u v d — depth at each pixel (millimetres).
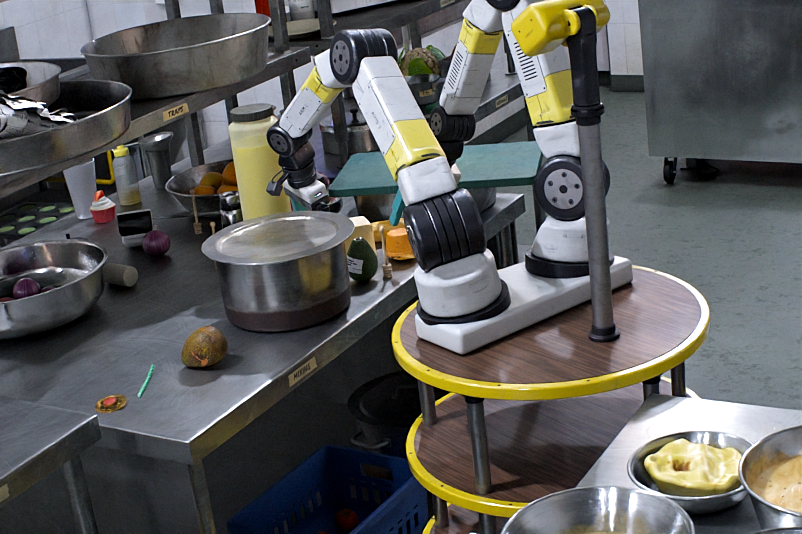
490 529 2343
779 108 5610
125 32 3322
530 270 2528
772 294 4694
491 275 2349
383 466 3132
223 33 3360
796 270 4874
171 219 3448
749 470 1782
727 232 5344
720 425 2074
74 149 2574
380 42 2487
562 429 2509
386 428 3196
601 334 2311
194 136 3593
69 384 2518
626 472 1977
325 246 2598
